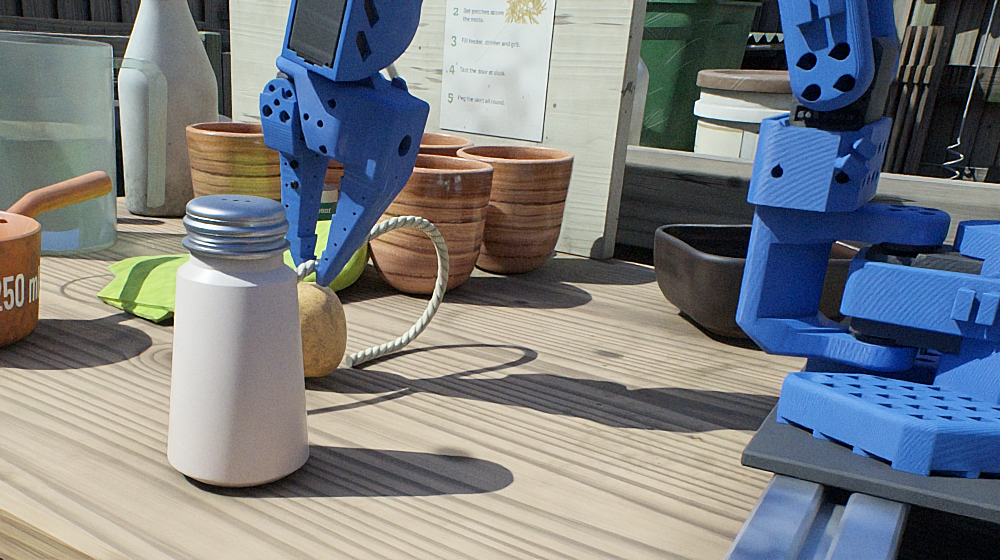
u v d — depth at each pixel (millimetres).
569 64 826
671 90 1273
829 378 380
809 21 345
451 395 532
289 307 401
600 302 724
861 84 347
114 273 685
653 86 1283
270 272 394
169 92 882
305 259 514
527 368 579
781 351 397
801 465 351
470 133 898
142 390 514
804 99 356
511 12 846
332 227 496
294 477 429
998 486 342
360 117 459
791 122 373
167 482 419
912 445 345
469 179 675
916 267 370
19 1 2770
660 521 410
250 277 389
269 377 400
